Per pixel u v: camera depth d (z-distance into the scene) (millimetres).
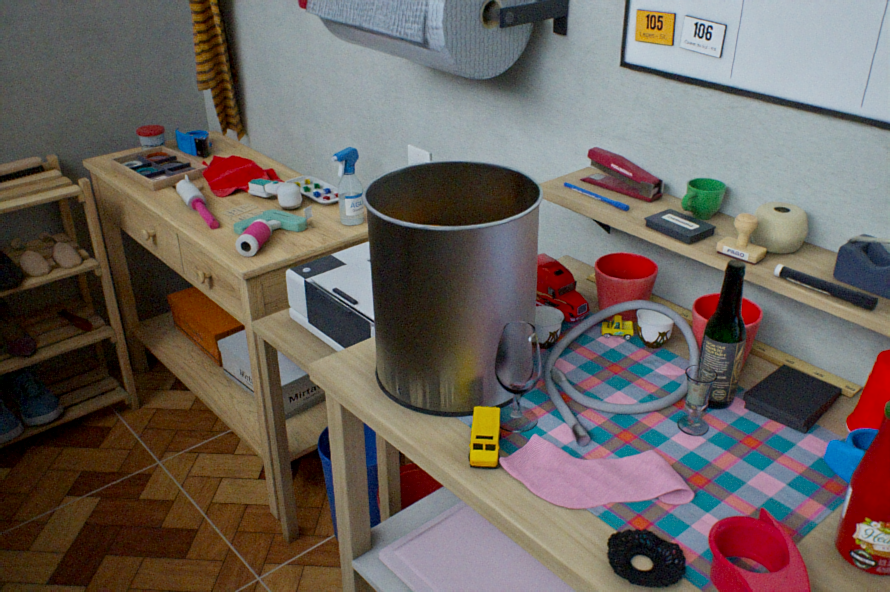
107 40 2590
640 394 1322
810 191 1308
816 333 1377
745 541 1019
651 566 1021
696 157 1445
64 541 2270
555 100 1649
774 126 1319
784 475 1159
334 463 1500
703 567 1017
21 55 2454
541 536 1064
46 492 2436
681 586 994
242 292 2015
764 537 1004
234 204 2299
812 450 1204
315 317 1858
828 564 1023
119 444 2619
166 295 3030
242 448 2598
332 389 1365
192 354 2729
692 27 1354
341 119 2252
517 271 1205
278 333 1911
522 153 1766
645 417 1271
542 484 1142
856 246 1197
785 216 1268
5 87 2457
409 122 2029
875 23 1149
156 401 2811
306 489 2436
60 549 2246
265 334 1913
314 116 2352
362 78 2120
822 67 1222
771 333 1442
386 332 1267
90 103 2624
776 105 1306
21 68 2466
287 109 2454
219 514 2352
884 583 998
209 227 2170
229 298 2095
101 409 2776
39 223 2655
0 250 2441
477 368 1242
